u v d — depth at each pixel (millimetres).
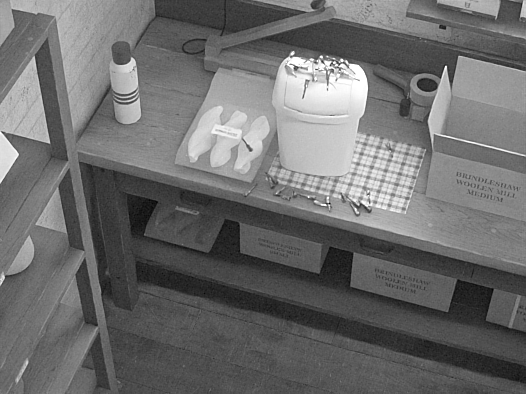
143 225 4284
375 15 3798
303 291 4086
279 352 4199
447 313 4022
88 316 3207
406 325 3988
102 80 3844
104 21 3727
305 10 3882
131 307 4293
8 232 2573
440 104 3424
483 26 3480
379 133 3711
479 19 3502
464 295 4074
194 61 3935
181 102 3801
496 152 3246
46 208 3645
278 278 4124
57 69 2522
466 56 3767
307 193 3538
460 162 3377
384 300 4060
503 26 3482
